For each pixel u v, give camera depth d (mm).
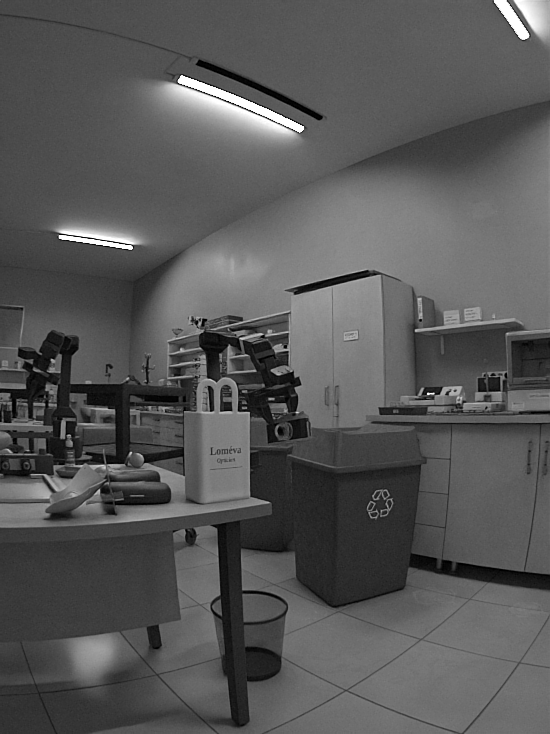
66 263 6015
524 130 2252
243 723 870
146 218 4681
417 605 1700
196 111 2680
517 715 733
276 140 3169
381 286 2802
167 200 4249
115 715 822
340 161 3505
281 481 2596
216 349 1412
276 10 1633
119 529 692
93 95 2249
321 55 2061
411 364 2991
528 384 1909
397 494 1887
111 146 3013
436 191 2893
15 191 3419
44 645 1115
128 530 704
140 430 3719
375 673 1162
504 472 1833
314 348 3252
